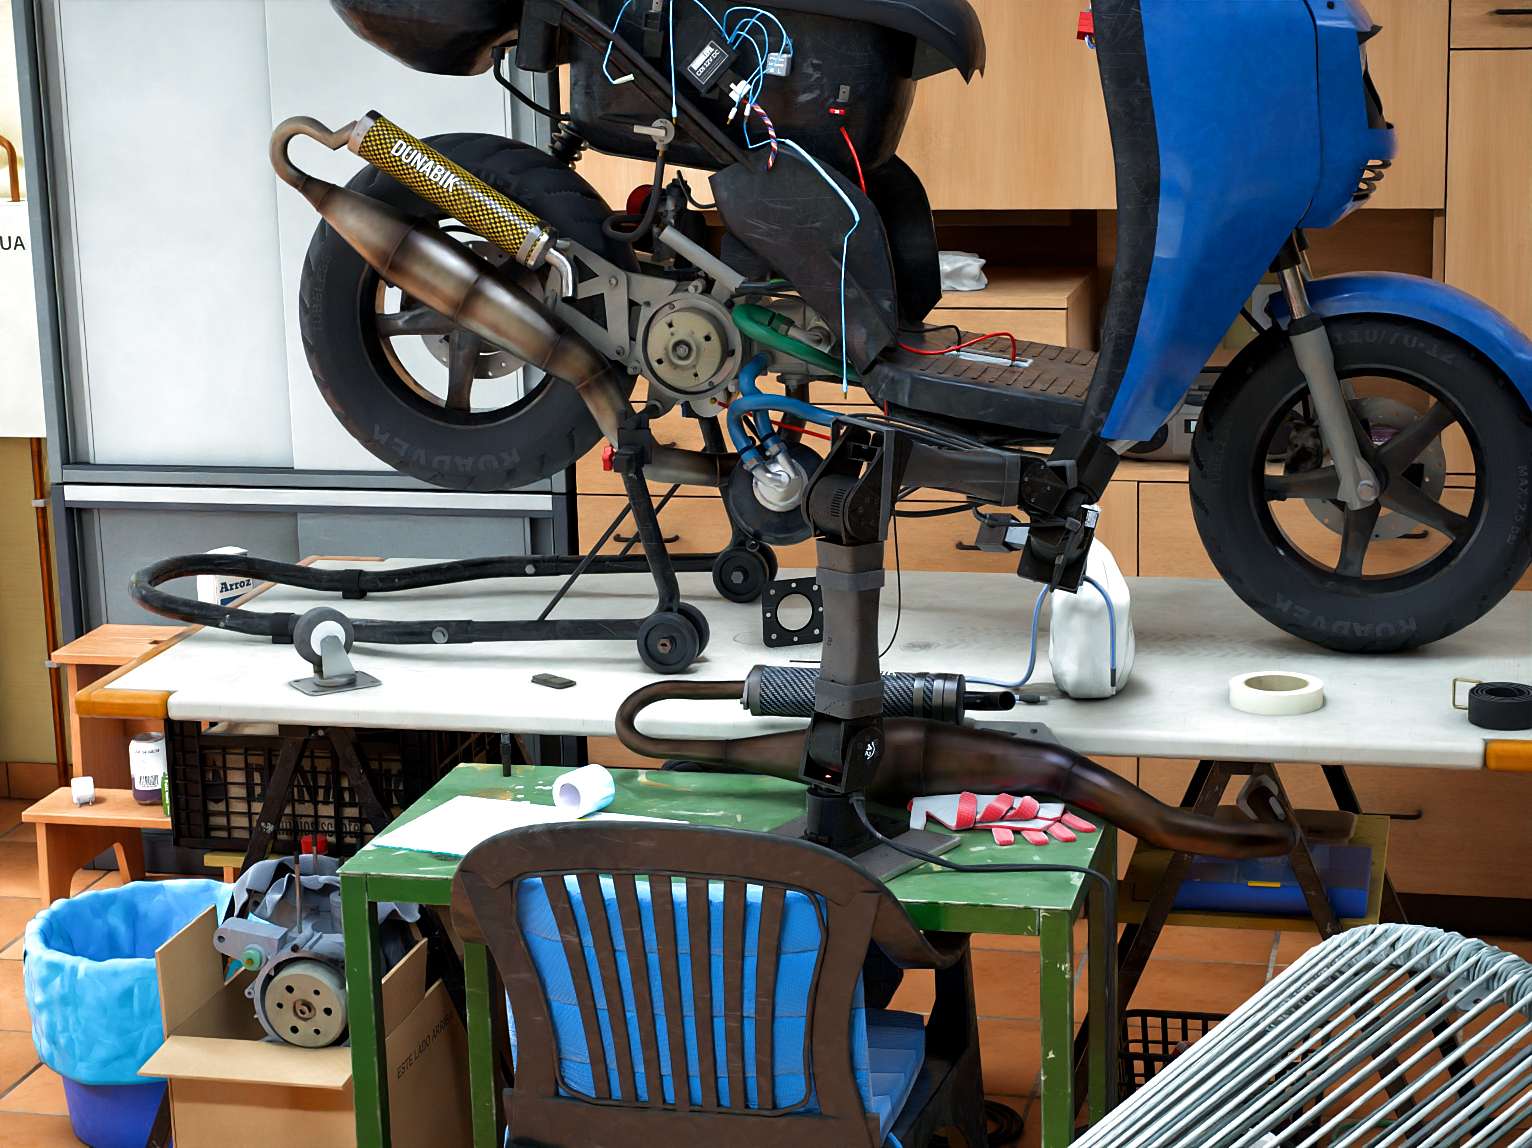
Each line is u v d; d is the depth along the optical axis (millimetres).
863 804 3325
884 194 4104
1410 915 5091
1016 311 4968
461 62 3943
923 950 3143
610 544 5221
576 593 4357
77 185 5333
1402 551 4912
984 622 4122
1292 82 3644
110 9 5245
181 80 5244
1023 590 4299
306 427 5316
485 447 4072
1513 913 5050
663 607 3901
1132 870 3981
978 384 3770
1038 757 3453
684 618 3885
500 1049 4052
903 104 3861
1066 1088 3205
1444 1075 4486
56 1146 4371
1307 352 3750
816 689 3317
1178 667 3862
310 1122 3850
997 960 5014
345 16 3923
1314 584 3878
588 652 4021
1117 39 3634
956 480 3334
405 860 3371
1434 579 3842
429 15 3873
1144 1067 4356
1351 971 1967
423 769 4061
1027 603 4222
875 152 3855
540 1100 3262
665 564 3892
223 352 5341
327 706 3812
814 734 3322
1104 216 5295
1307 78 3648
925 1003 4832
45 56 5318
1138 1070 4539
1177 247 3648
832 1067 3161
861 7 3743
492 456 4065
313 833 3875
